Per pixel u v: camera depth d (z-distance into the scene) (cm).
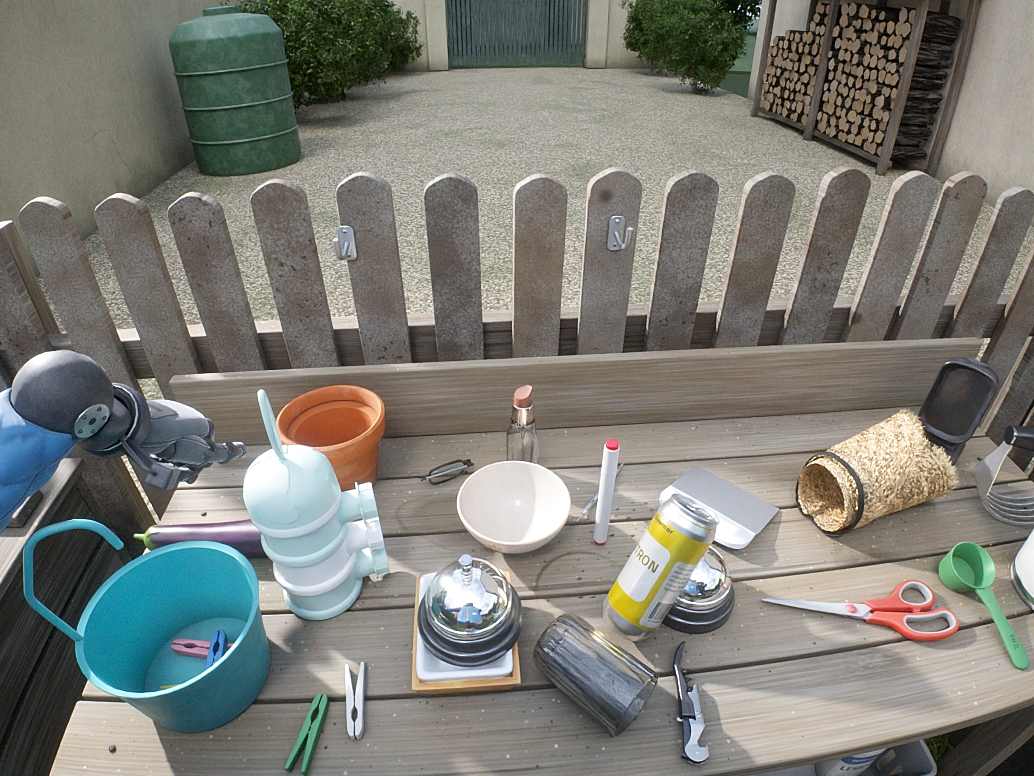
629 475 77.3
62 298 78.6
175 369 87.2
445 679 50.2
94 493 100.9
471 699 52.8
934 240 84.1
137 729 49.2
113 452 46.3
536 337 89.0
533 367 78.7
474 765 47.9
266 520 50.4
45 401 37.8
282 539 52.3
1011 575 61.0
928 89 507.0
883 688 51.9
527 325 87.6
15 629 63.7
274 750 48.5
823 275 86.5
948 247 85.0
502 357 93.2
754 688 52.9
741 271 85.1
